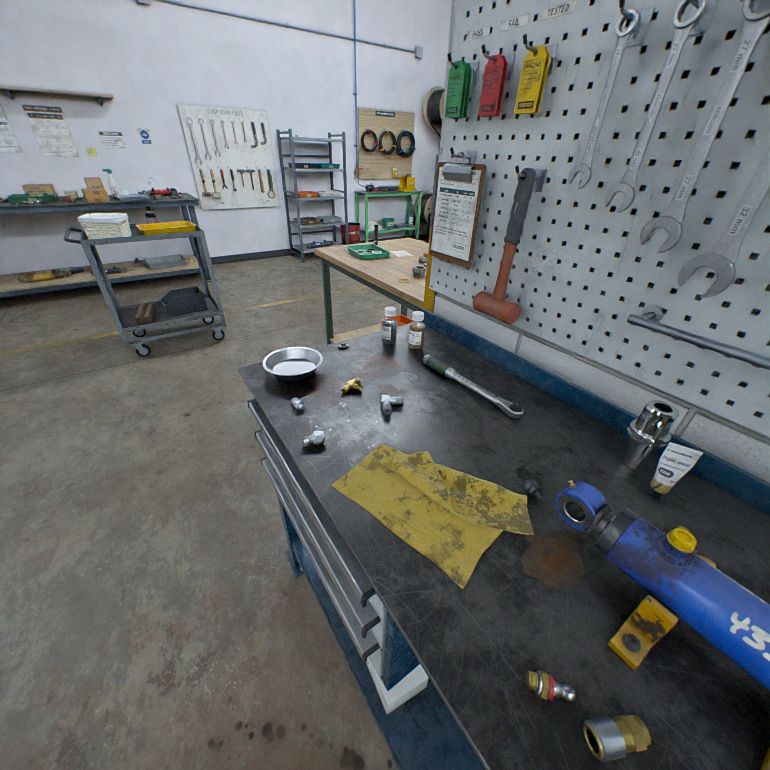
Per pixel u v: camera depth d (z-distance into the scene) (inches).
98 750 38.11
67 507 63.32
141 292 156.03
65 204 130.86
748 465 24.78
